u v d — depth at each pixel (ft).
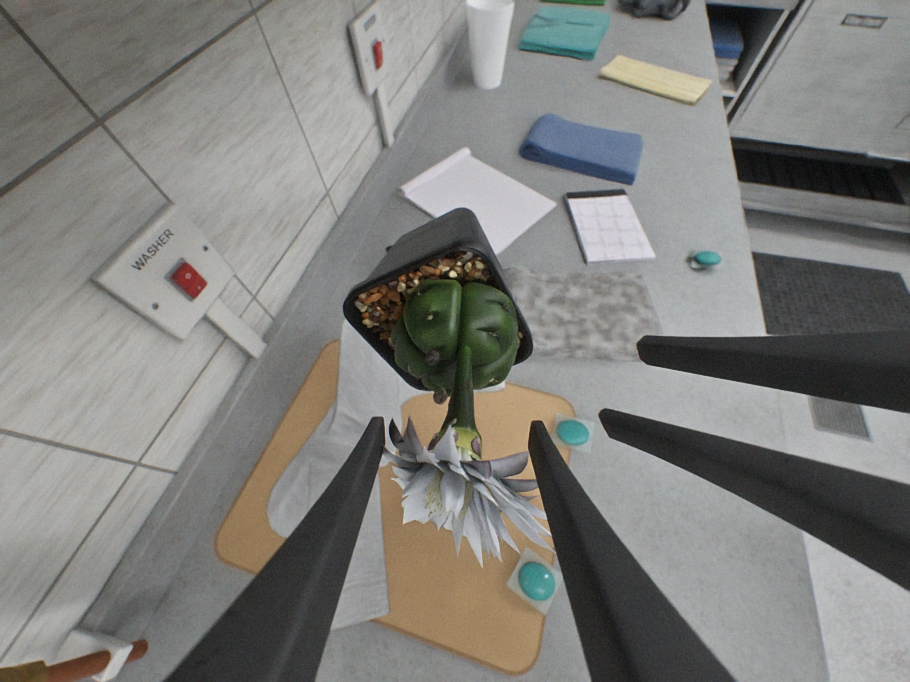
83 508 0.946
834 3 3.663
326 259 1.669
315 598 0.184
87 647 0.937
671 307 1.742
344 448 1.267
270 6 1.169
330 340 1.659
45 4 0.686
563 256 1.914
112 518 1.027
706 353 0.315
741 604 1.152
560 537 0.251
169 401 1.123
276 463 1.372
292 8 1.257
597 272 1.803
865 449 4.287
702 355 0.320
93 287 0.861
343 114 1.677
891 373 0.235
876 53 3.888
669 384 1.538
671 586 1.177
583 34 3.129
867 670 3.287
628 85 2.821
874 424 4.439
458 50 2.836
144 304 0.923
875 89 4.133
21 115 0.687
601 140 2.326
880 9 3.620
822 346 0.261
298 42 1.317
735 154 6.238
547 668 1.076
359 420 1.439
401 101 2.227
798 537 1.246
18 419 0.779
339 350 1.612
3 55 0.650
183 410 1.179
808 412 4.522
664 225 2.028
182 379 1.151
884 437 4.358
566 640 1.109
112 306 0.910
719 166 2.296
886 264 5.750
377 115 1.981
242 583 1.188
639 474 1.354
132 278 0.882
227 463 1.326
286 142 1.366
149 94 0.888
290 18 1.258
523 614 1.133
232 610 0.171
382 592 1.159
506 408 1.477
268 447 1.403
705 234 1.990
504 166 2.310
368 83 1.714
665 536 1.250
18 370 0.762
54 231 0.770
